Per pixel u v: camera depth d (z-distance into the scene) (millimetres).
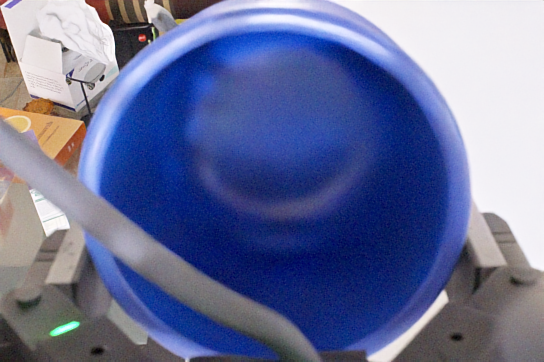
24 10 1530
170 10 1855
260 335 136
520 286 163
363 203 238
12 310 162
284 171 243
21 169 127
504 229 193
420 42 876
